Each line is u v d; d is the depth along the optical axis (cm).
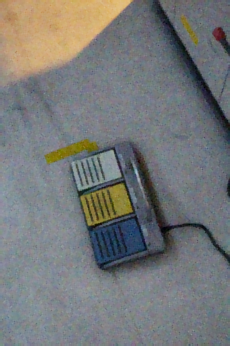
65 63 164.6
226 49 113.3
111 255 133.3
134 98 158.0
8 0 176.7
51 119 156.0
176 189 144.7
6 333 130.0
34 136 153.7
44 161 150.1
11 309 132.5
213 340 127.3
